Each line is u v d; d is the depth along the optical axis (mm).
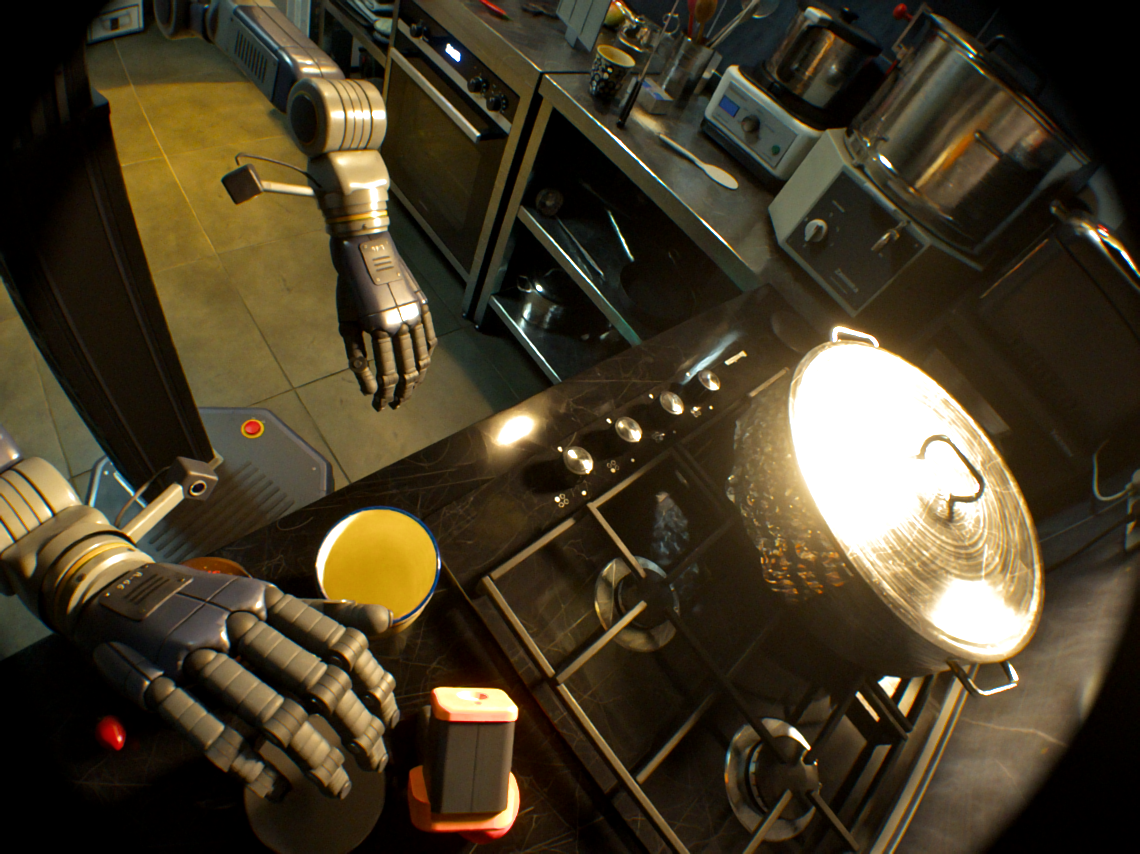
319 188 445
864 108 923
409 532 423
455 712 275
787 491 516
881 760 525
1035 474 807
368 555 456
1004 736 480
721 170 1179
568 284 1625
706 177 1143
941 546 505
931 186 819
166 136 1862
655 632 521
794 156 1132
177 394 850
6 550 244
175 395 845
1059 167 716
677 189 1066
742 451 601
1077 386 669
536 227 1411
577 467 560
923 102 781
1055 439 711
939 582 480
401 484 527
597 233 1471
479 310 1776
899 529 497
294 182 1947
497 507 539
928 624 449
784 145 1129
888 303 960
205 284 1582
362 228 464
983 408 943
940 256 862
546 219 1427
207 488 357
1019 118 683
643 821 426
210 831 331
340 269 473
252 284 1641
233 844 332
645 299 1376
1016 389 733
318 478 1138
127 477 900
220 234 1702
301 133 430
